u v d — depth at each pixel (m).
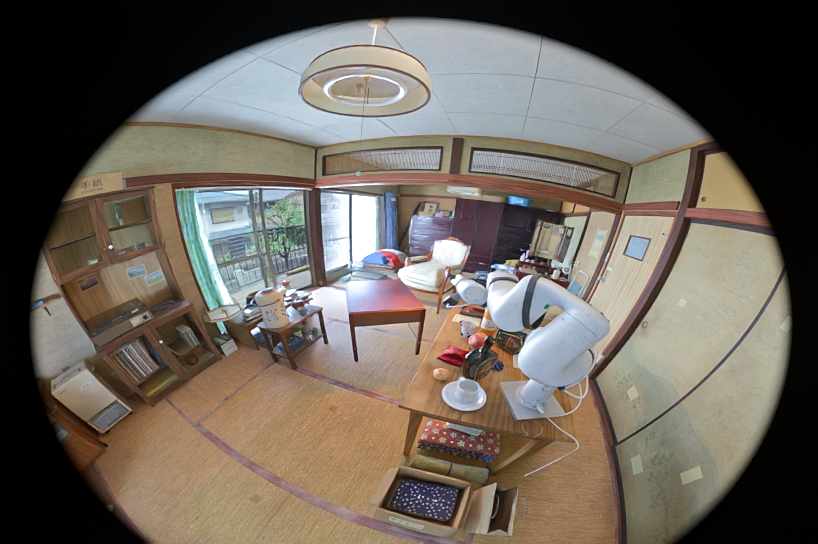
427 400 0.705
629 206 1.341
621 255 1.552
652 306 1.133
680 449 0.529
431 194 4.301
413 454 1.090
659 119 0.402
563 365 0.311
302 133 1.486
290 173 1.934
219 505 0.610
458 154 1.723
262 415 1.208
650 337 1.101
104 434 0.644
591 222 2.211
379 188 3.761
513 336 0.917
